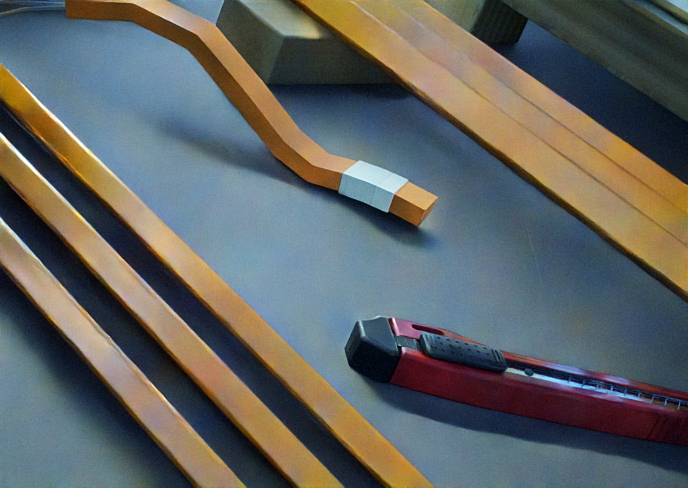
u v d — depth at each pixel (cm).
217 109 53.1
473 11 71.0
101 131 47.9
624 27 65.7
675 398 44.1
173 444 32.5
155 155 47.8
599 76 75.6
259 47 56.9
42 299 35.7
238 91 49.9
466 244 50.9
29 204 39.9
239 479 31.7
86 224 39.0
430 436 39.1
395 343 40.5
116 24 56.7
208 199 46.5
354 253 47.0
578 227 56.2
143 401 33.3
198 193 46.6
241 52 57.7
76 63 52.0
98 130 47.9
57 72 50.7
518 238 53.1
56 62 51.4
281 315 41.8
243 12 57.4
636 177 51.8
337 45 58.4
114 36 55.5
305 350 40.6
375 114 58.6
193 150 49.3
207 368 35.5
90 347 34.5
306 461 33.4
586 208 49.6
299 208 48.4
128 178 45.7
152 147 48.3
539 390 41.4
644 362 48.0
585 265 53.2
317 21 58.4
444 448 38.8
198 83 54.6
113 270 37.9
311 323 42.0
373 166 50.9
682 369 48.6
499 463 39.2
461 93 53.6
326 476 33.1
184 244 40.0
